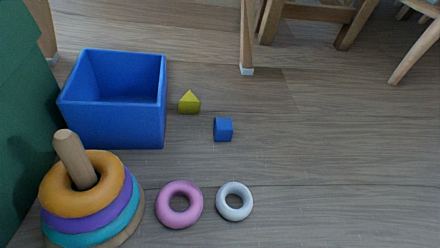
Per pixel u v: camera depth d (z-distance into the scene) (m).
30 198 0.380
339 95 0.696
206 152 0.497
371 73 0.800
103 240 0.335
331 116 0.630
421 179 0.537
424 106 0.715
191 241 0.383
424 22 1.096
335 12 0.773
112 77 0.518
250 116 0.586
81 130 0.421
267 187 0.465
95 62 0.489
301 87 0.695
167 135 0.511
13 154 0.341
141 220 0.387
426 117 0.683
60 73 0.586
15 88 0.342
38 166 0.391
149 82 0.537
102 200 0.302
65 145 0.255
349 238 0.426
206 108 0.582
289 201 0.453
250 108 0.605
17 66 0.347
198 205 0.393
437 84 0.799
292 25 0.955
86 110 0.389
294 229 0.420
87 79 0.475
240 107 0.602
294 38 0.886
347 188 0.492
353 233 0.433
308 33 0.929
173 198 0.424
